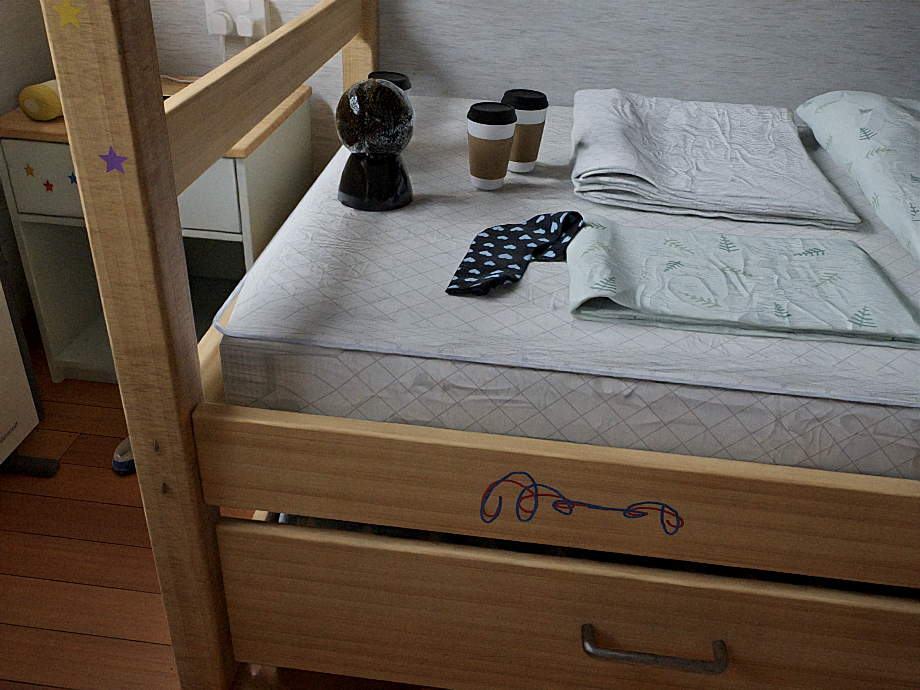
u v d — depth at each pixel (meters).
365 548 0.862
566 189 1.129
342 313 0.801
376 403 0.802
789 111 1.351
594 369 0.763
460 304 0.831
